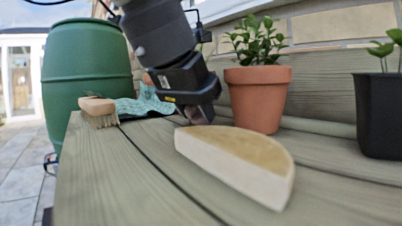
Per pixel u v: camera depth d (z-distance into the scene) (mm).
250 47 230
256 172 94
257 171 94
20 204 622
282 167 92
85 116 321
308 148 153
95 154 167
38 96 2950
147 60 183
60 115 571
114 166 145
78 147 181
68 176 116
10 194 667
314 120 246
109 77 686
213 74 226
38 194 783
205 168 140
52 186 921
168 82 222
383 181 64
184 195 106
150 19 153
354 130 168
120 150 183
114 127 276
